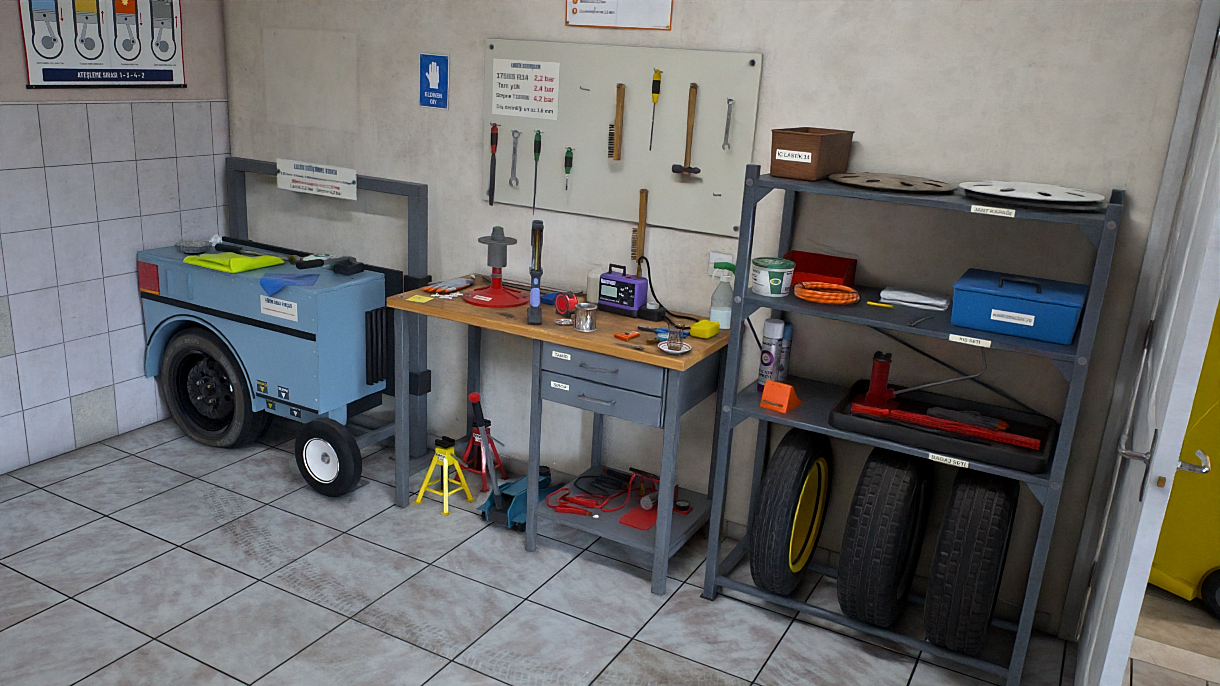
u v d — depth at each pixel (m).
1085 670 2.535
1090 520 2.991
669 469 3.090
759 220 3.304
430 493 3.864
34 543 3.316
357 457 3.680
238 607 3.018
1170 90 2.643
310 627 2.938
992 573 2.638
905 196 2.626
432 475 4.026
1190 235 2.191
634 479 3.709
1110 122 2.730
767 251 3.316
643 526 3.329
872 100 3.031
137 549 3.317
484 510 3.625
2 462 3.793
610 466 3.845
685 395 3.192
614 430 3.795
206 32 4.240
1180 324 1.994
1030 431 2.929
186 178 4.292
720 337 3.231
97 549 3.302
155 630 2.878
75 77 3.753
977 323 2.687
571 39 3.492
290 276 3.821
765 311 3.370
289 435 4.342
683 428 3.641
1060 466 2.582
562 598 3.176
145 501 3.657
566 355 3.172
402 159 3.997
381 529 3.554
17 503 3.583
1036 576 2.681
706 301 3.472
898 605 2.965
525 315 3.355
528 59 3.579
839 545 3.440
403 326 3.511
